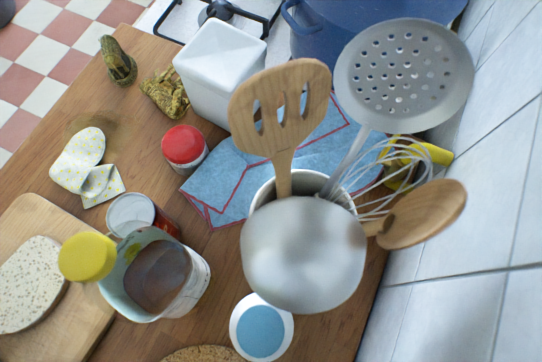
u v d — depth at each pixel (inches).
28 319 16.08
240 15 25.85
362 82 10.73
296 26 18.08
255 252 7.68
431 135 20.97
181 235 18.87
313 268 7.29
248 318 10.65
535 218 8.20
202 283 14.84
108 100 22.08
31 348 16.07
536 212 8.26
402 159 16.85
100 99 22.10
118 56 20.78
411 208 9.27
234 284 17.94
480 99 15.30
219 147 19.64
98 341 16.63
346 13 17.24
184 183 19.29
